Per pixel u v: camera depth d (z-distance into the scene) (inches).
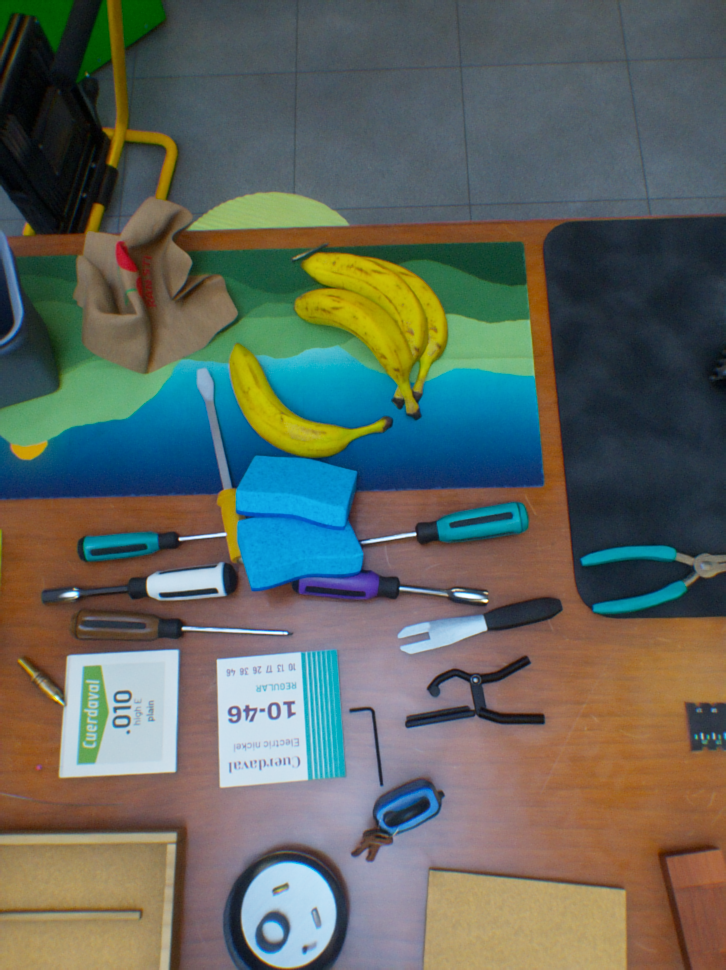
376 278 28.98
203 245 32.73
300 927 24.69
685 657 26.96
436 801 23.83
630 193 68.27
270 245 32.63
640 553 27.50
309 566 26.23
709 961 23.44
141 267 31.02
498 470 29.22
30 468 29.82
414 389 29.67
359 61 73.74
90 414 30.44
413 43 74.22
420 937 24.57
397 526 28.72
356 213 68.49
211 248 32.68
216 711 26.88
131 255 30.23
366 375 30.60
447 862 25.20
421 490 29.12
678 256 31.74
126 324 28.99
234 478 29.44
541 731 26.36
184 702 27.01
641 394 29.92
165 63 74.39
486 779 25.94
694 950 23.54
